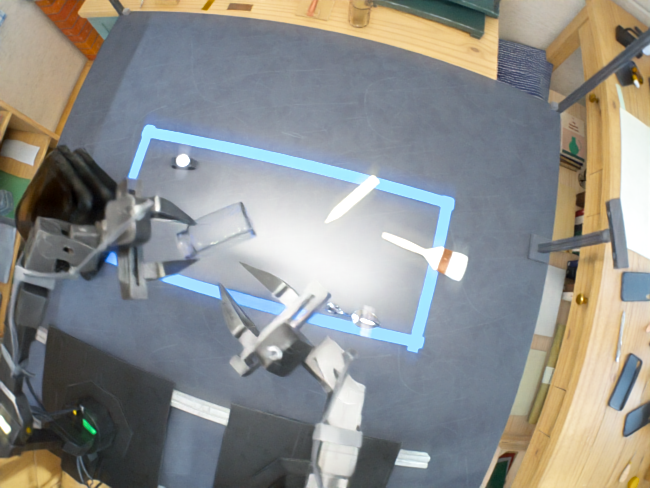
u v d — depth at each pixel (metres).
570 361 0.823
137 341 0.787
